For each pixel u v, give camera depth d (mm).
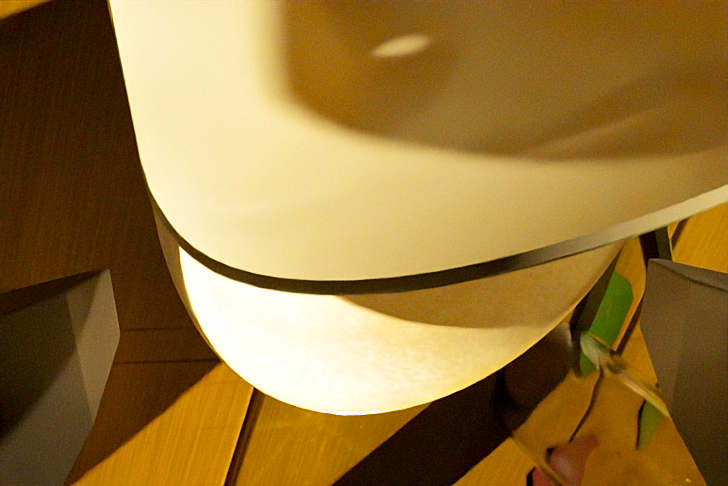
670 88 96
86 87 168
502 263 75
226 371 220
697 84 96
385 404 179
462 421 276
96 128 173
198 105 99
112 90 171
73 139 172
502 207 85
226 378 221
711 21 102
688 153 85
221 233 86
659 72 99
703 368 98
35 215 176
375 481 270
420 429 268
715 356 95
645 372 313
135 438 217
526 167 91
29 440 93
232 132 97
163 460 225
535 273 197
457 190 90
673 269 106
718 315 94
